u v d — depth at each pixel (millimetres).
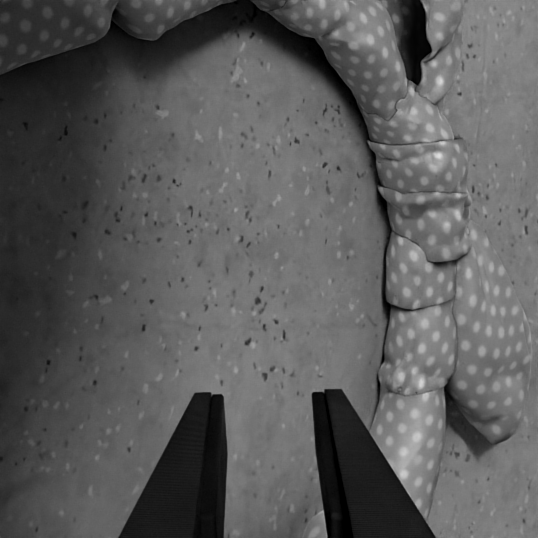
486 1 243
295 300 215
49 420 185
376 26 205
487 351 219
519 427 251
